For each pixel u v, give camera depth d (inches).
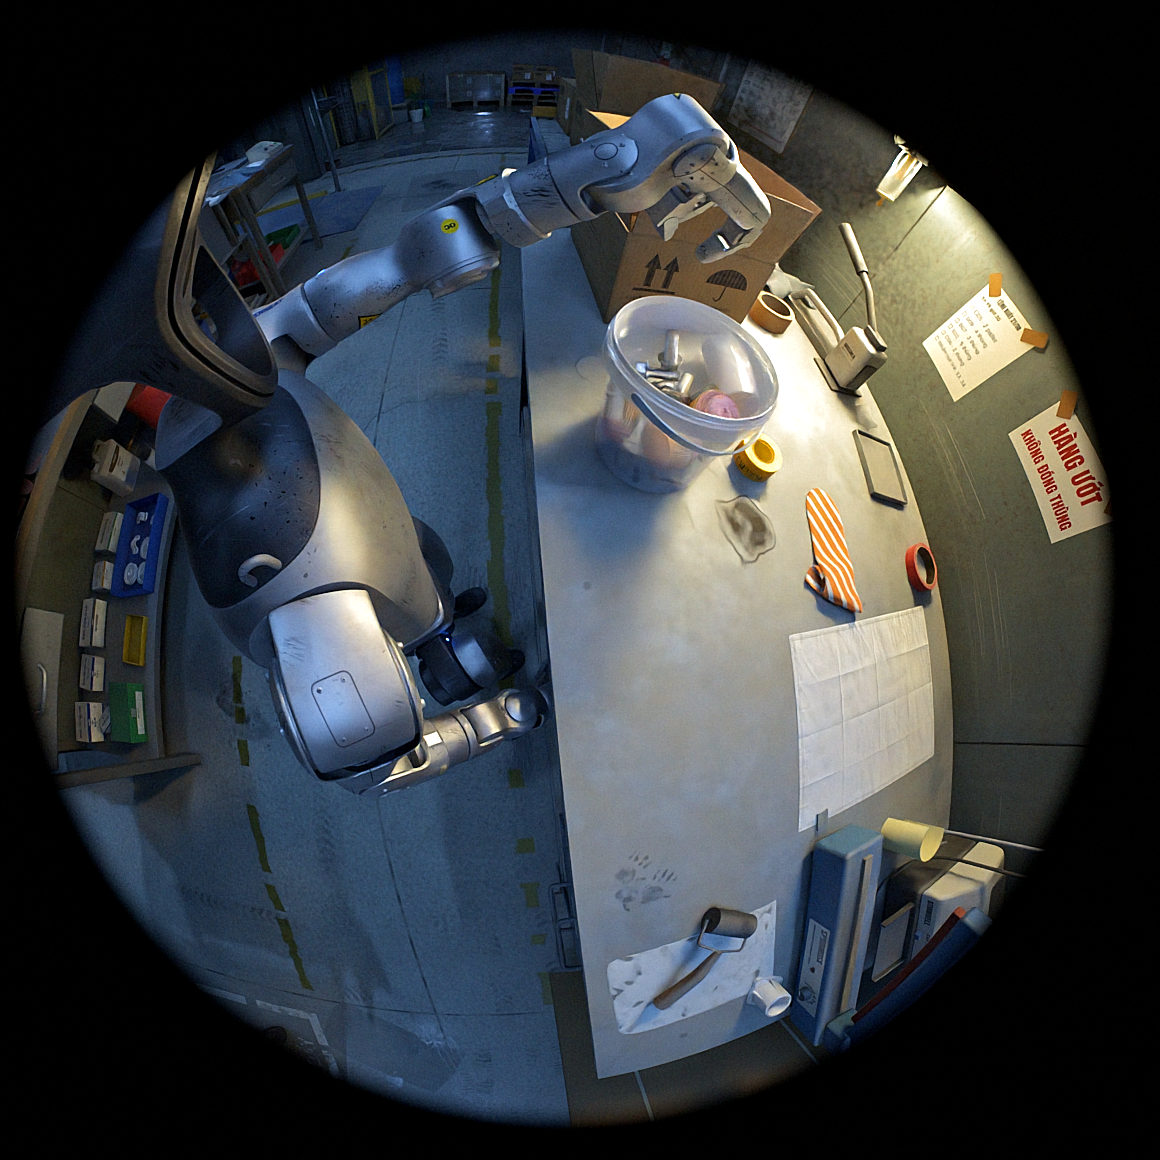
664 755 16.57
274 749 42.18
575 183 6.13
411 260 8.23
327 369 58.29
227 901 32.49
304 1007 28.56
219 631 44.90
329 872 38.39
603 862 14.96
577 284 23.82
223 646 44.48
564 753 16.17
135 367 2.11
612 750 16.41
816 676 18.29
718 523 19.79
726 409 15.52
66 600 28.94
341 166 91.76
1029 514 12.64
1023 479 12.73
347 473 8.16
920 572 21.33
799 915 14.47
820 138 17.09
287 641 6.16
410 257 8.15
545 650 44.04
